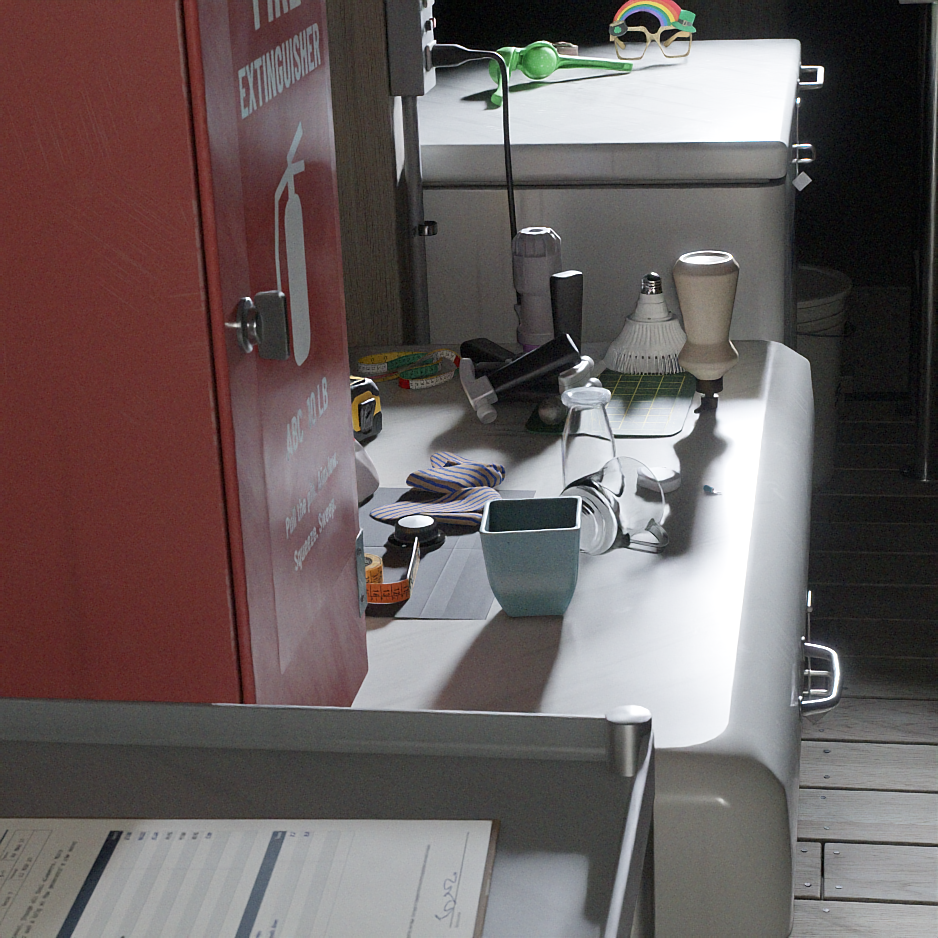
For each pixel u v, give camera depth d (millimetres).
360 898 1037
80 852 1092
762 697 1761
